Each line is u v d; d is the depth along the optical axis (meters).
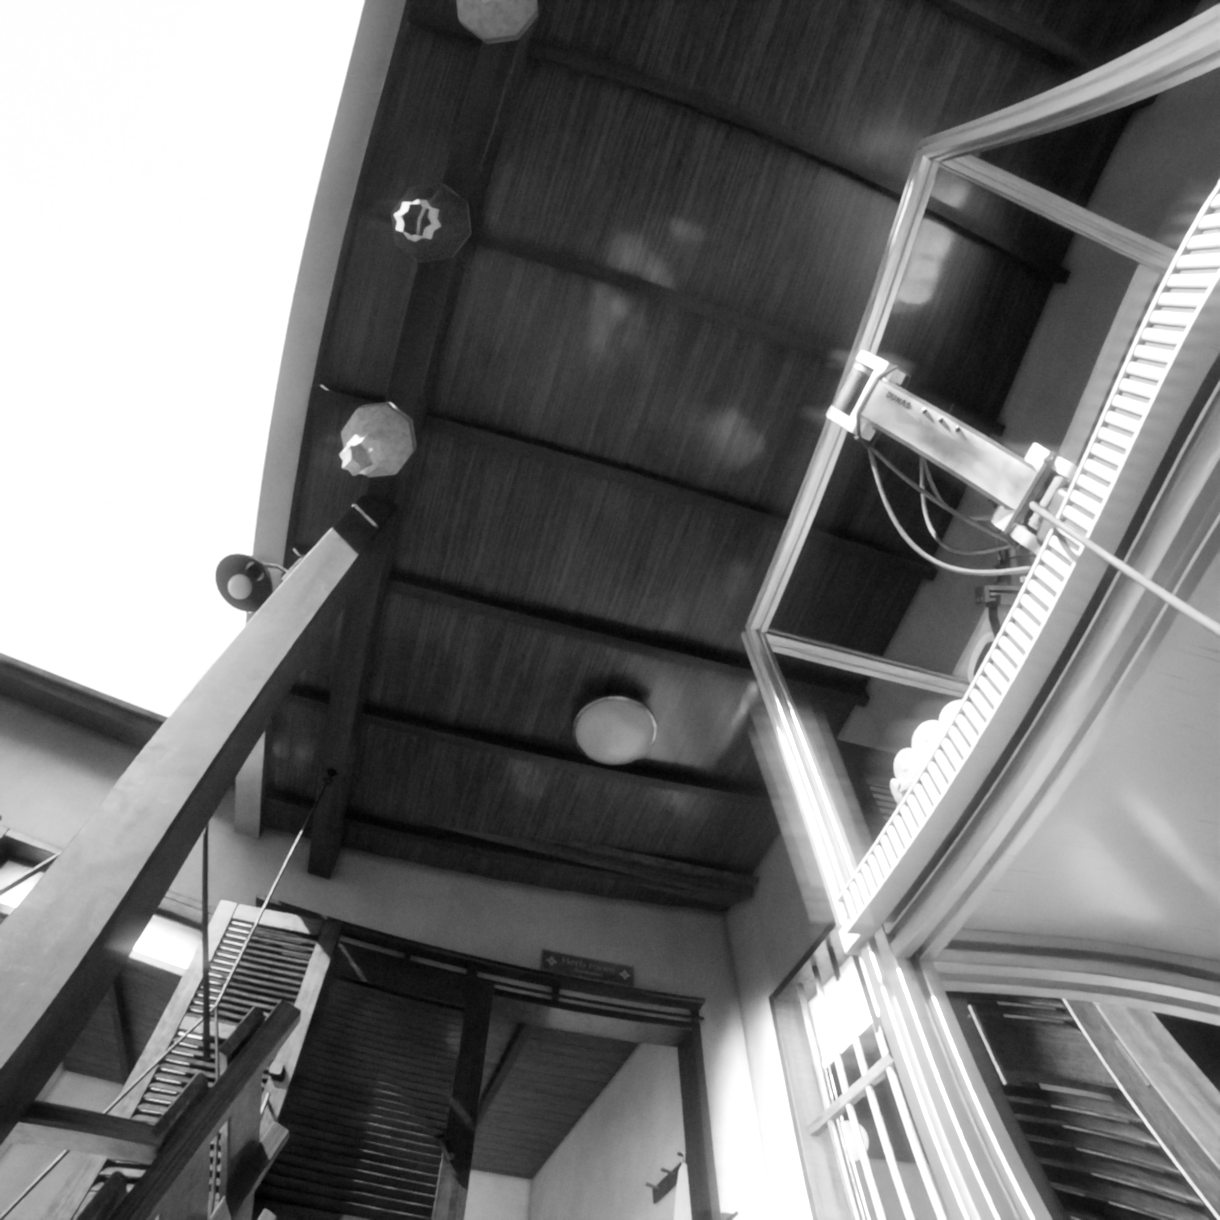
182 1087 1.796
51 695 2.822
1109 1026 1.236
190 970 2.160
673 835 3.092
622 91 1.842
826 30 1.770
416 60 1.771
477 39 1.727
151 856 0.848
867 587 2.595
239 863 2.780
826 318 2.161
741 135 1.908
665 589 2.554
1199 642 0.484
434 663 2.639
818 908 2.577
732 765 2.930
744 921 3.148
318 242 1.920
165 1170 0.654
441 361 2.171
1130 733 0.522
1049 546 0.480
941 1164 0.430
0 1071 0.573
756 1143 2.275
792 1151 2.084
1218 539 0.399
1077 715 0.459
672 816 3.039
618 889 3.235
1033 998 1.291
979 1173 0.402
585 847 3.071
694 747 2.874
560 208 1.989
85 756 2.932
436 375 2.189
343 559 1.758
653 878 3.098
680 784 2.872
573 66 1.768
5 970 0.644
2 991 0.627
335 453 2.277
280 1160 1.783
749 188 1.979
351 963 2.496
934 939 0.566
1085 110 0.572
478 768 2.866
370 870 3.007
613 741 2.651
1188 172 1.631
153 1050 1.870
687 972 2.993
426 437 2.273
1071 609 0.457
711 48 1.791
